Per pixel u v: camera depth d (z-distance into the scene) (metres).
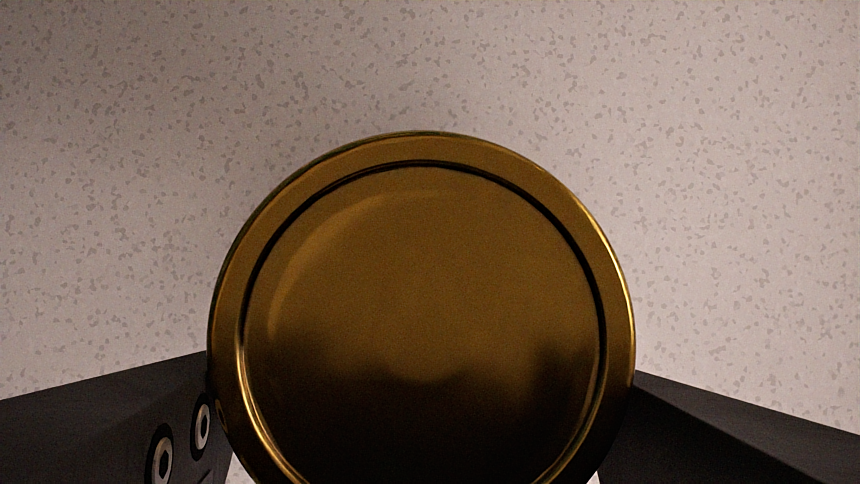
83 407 0.064
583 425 0.088
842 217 0.173
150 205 0.171
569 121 0.173
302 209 0.088
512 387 0.088
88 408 0.064
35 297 0.170
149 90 0.172
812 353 0.173
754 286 0.173
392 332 0.087
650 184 0.173
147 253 0.171
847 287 0.173
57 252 0.170
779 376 0.172
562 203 0.088
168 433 0.073
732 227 0.173
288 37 0.173
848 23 0.175
